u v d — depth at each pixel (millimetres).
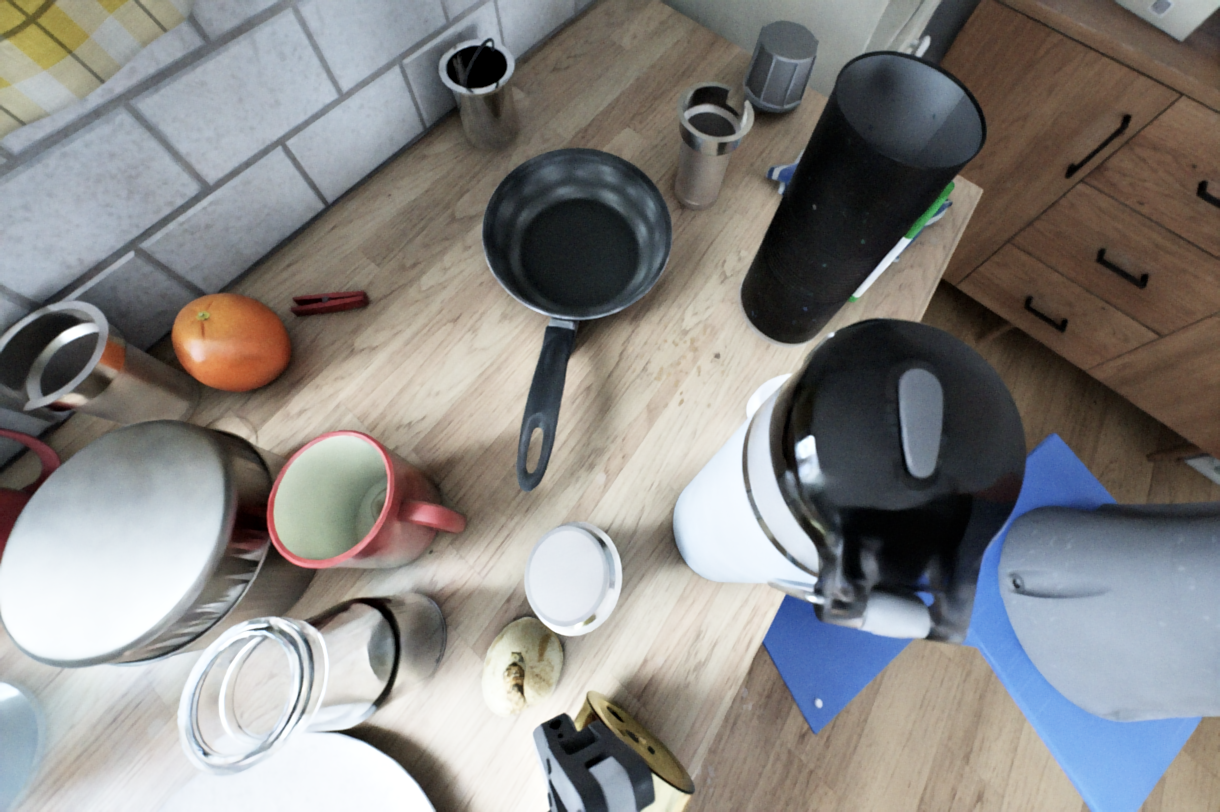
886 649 1149
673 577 344
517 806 288
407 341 407
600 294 431
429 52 452
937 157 290
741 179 501
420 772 292
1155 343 1133
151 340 384
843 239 295
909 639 1160
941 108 280
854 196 268
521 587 336
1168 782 1080
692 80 560
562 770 144
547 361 356
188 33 301
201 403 376
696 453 381
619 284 436
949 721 1107
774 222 351
